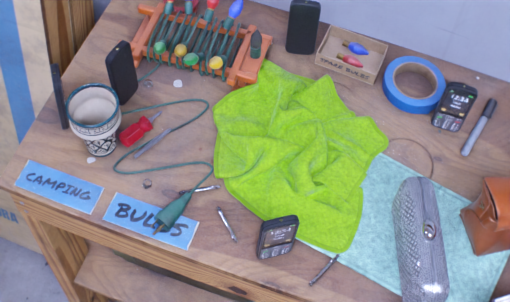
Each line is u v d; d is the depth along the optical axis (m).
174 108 1.165
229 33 1.221
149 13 1.238
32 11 1.191
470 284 1.014
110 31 1.250
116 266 1.457
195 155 1.118
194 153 1.120
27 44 1.262
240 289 1.081
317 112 1.160
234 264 1.022
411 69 1.228
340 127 1.130
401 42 1.259
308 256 1.034
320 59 1.216
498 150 1.152
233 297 1.401
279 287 1.005
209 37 1.184
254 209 1.069
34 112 1.414
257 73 1.167
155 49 1.123
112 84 1.109
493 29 1.151
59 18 1.261
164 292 1.432
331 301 0.997
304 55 1.240
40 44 1.249
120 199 1.068
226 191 1.086
